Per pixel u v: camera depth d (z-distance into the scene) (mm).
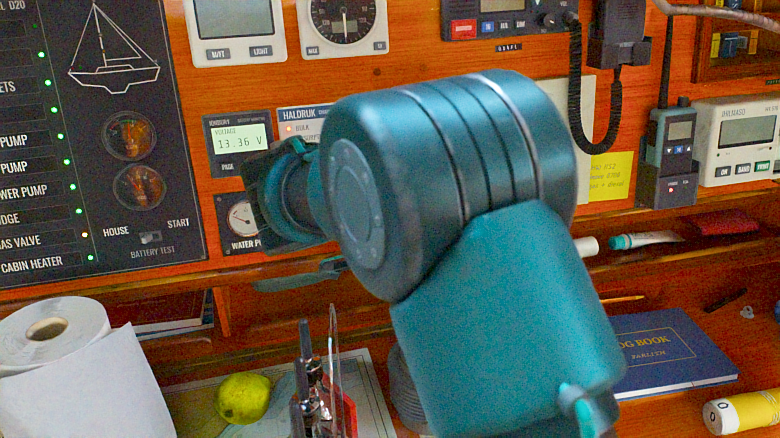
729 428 781
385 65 800
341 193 322
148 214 787
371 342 977
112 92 729
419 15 790
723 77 915
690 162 918
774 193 1018
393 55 798
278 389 891
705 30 881
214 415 850
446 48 812
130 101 737
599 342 283
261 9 730
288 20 753
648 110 918
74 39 700
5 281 770
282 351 961
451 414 282
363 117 283
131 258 800
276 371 924
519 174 293
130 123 744
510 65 842
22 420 604
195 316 1002
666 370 889
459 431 281
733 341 966
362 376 911
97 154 748
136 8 705
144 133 752
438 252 281
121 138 748
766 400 799
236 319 1035
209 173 791
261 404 815
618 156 932
